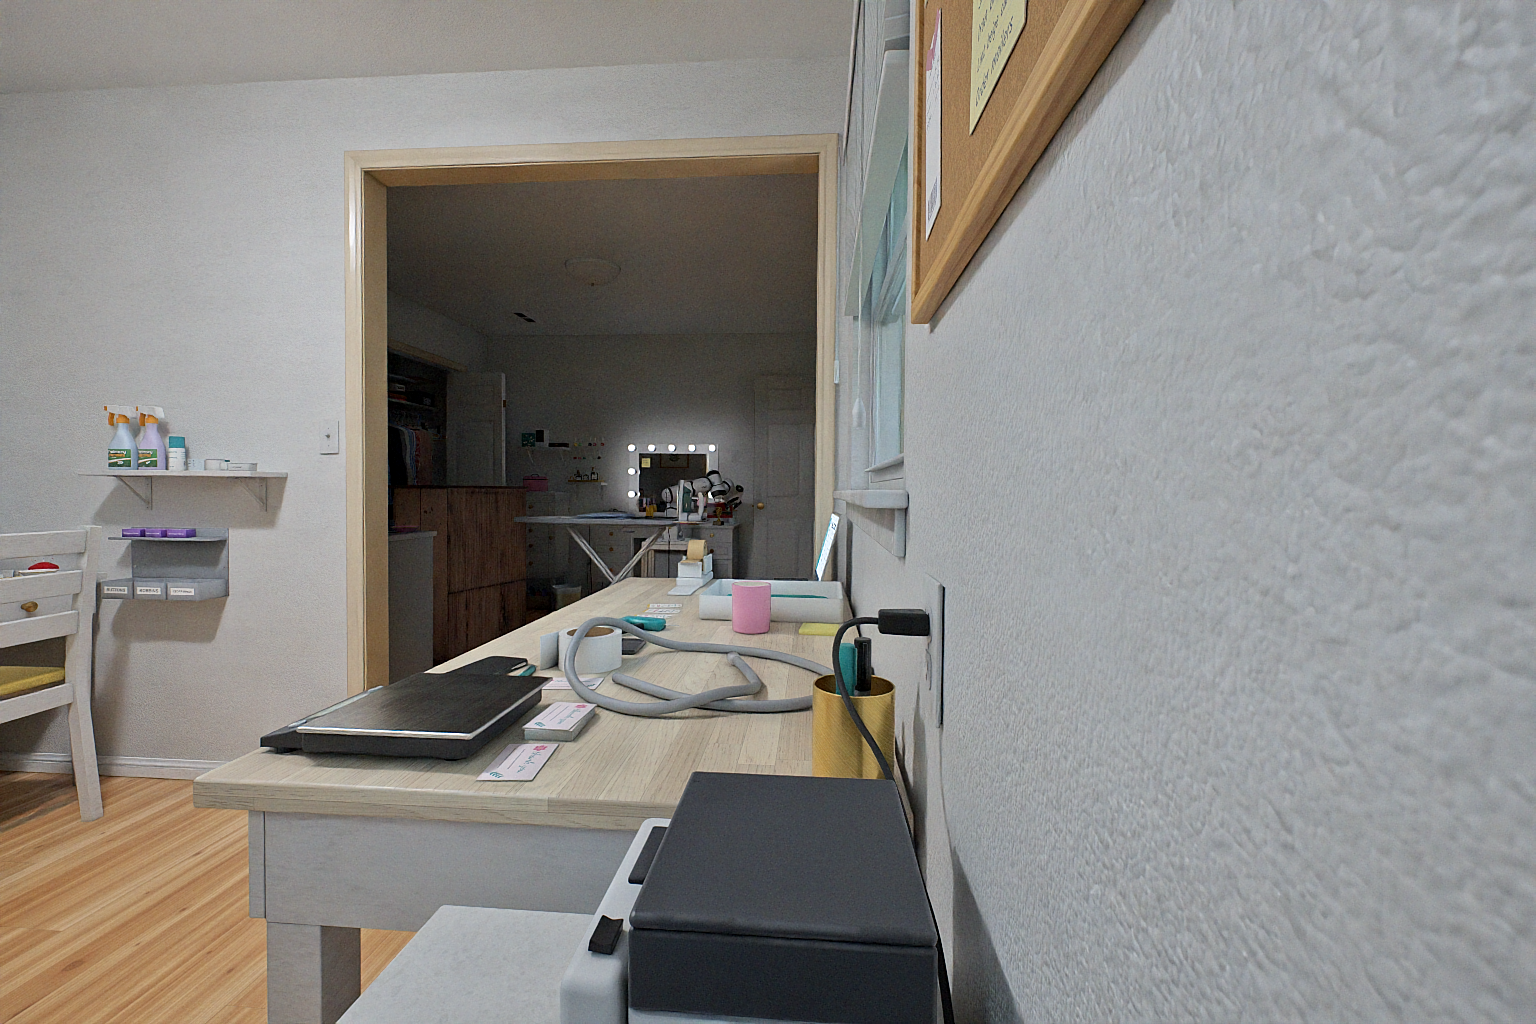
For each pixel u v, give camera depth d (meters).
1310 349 0.134
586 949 0.348
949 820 0.478
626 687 0.942
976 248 0.403
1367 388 0.120
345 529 2.240
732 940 0.319
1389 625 0.115
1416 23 0.111
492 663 1.031
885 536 0.813
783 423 5.557
